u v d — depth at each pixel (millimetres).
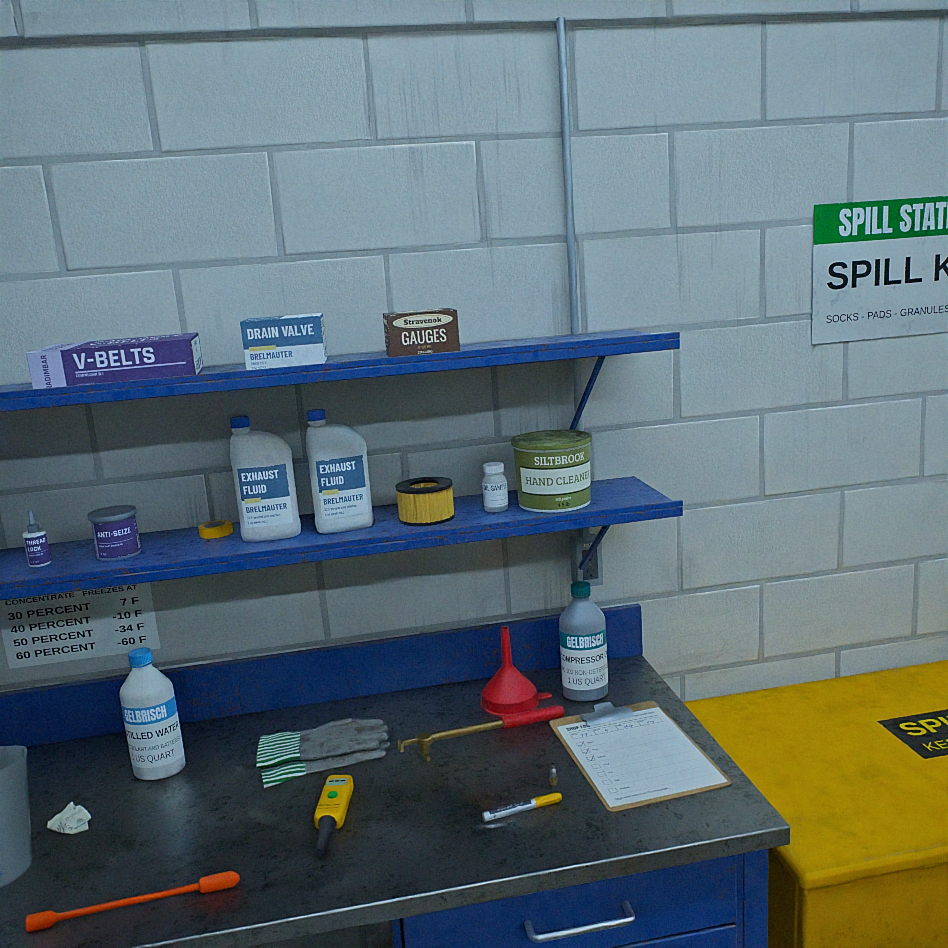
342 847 1434
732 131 1851
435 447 1887
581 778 1574
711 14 1791
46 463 1753
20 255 1662
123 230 1684
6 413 1719
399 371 1546
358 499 1689
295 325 1574
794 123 1872
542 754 1659
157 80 1639
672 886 1420
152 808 1579
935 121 1925
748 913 1475
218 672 1866
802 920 1535
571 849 1388
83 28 1599
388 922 2120
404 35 1697
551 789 1548
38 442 1741
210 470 1814
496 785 1572
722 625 2105
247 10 1641
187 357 1518
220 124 1674
